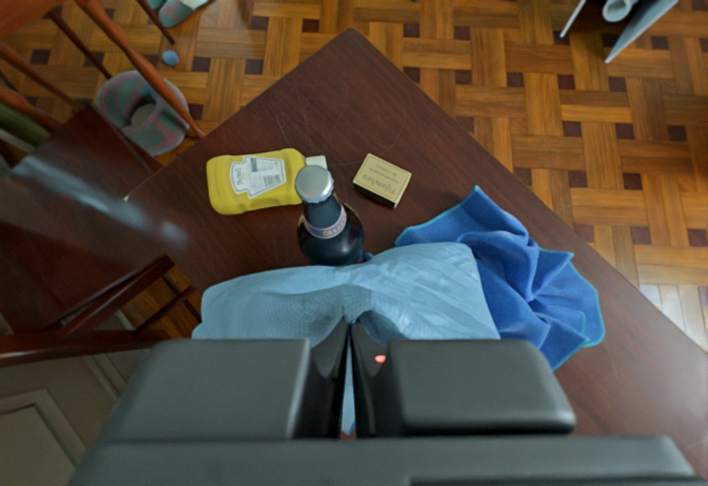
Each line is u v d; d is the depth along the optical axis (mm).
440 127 440
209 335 245
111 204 704
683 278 1165
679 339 387
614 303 394
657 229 1203
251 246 399
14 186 707
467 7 1399
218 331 231
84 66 1291
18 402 629
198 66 1303
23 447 588
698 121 1306
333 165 425
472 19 1386
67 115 1243
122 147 733
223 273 391
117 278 670
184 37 1331
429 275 277
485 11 1396
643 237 1195
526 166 1245
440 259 307
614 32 1390
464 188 422
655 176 1249
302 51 1331
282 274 221
